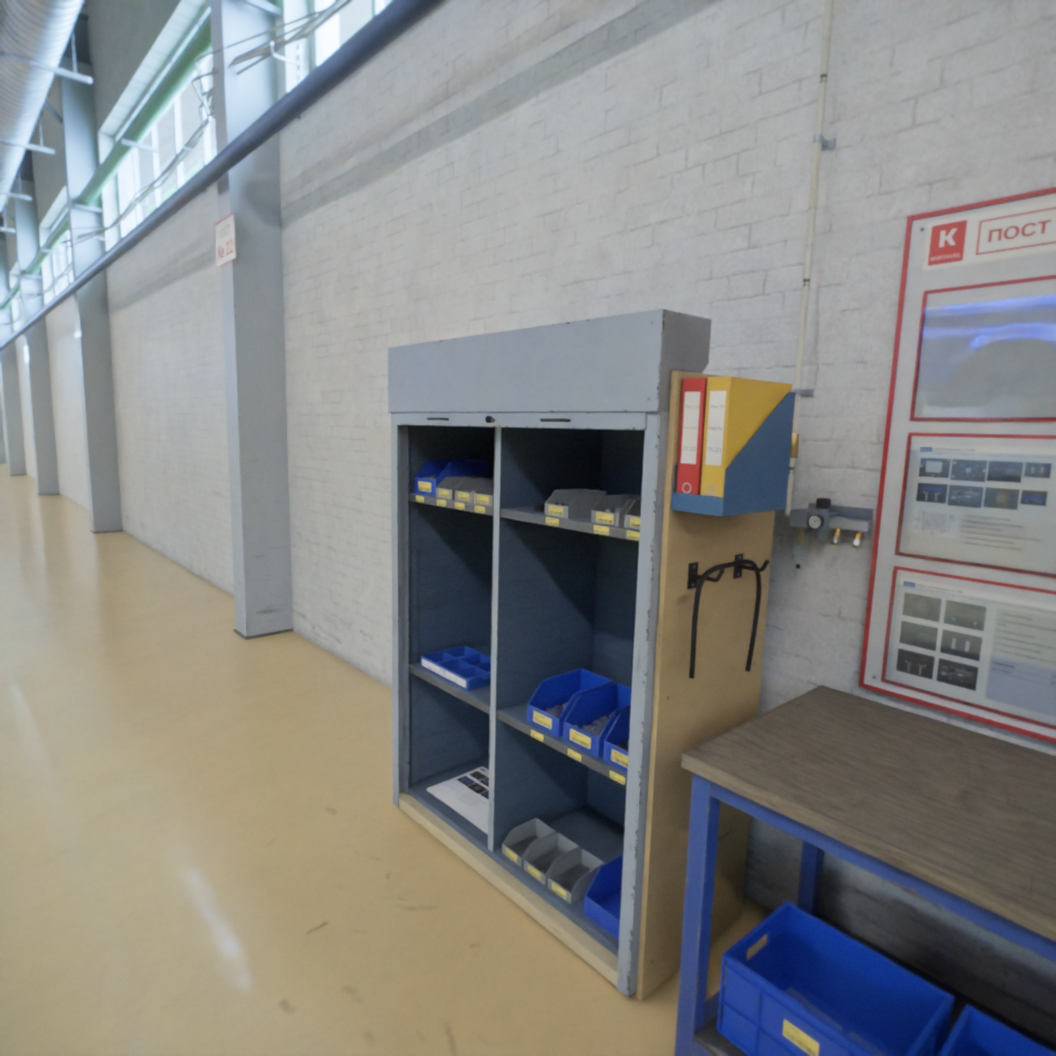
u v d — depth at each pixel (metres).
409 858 2.521
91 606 5.786
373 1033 1.792
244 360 4.750
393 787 2.815
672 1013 1.877
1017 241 1.615
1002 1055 1.442
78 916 2.186
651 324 1.627
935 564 1.805
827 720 1.788
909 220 1.782
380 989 1.932
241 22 4.462
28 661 4.449
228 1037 1.770
